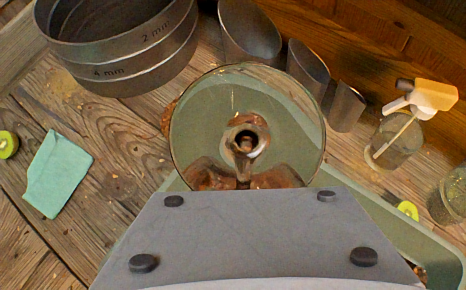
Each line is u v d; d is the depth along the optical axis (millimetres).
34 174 556
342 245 75
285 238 81
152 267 69
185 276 66
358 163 555
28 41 625
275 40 575
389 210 435
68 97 638
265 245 78
